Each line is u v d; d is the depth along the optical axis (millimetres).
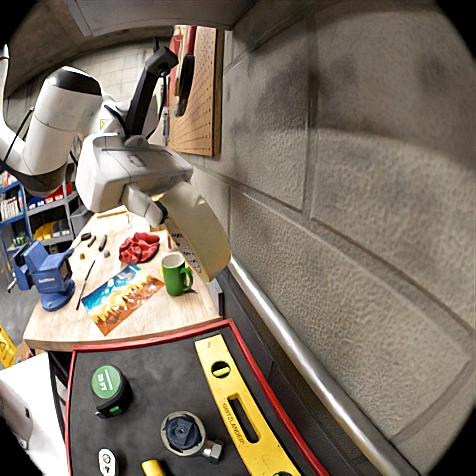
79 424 128
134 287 562
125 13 128
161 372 290
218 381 270
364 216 114
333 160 134
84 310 421
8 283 1123
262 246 265
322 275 162
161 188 248
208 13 186
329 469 115
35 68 667
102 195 134
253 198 273
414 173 70
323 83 122
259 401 255
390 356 87
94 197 130
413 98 55
